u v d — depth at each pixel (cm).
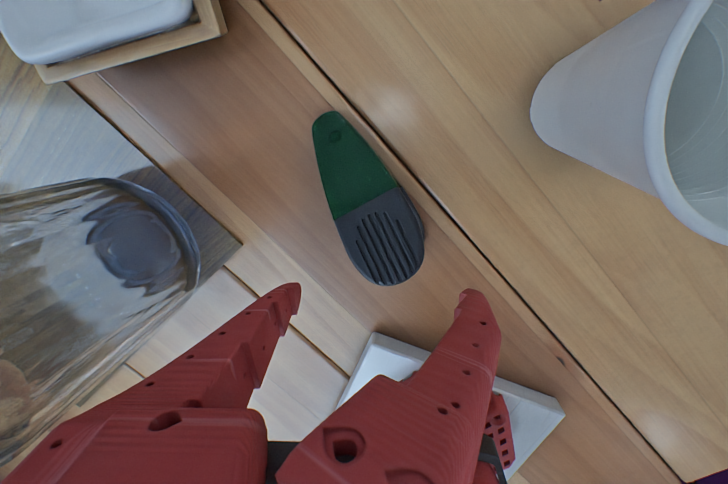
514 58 16.6
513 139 18.0
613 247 19.7
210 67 18.1
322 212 20.6
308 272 22.3
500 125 17.8
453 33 16.5
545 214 19.4
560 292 21.1
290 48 17.4
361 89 17.8
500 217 19.7
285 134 19.1
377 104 18.0
